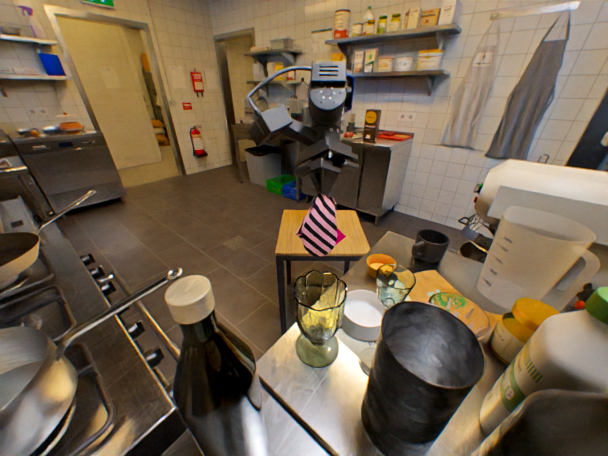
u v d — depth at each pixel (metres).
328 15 2.632
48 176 2.485
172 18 3.364
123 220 2.738
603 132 1.684
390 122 2.655
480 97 2.071
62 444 0.342
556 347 0.246
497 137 2.102
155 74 3.439
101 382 0.401
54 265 0.689
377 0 2.300
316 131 0.428
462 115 2.175
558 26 1.693
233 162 4.851
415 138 2.557
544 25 1.730
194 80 3.800
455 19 1.906
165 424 0.376
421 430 0.258
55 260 0.709
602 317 0.223
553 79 1.763
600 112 1.659
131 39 5.646
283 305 1.199
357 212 2.971
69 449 0.338
